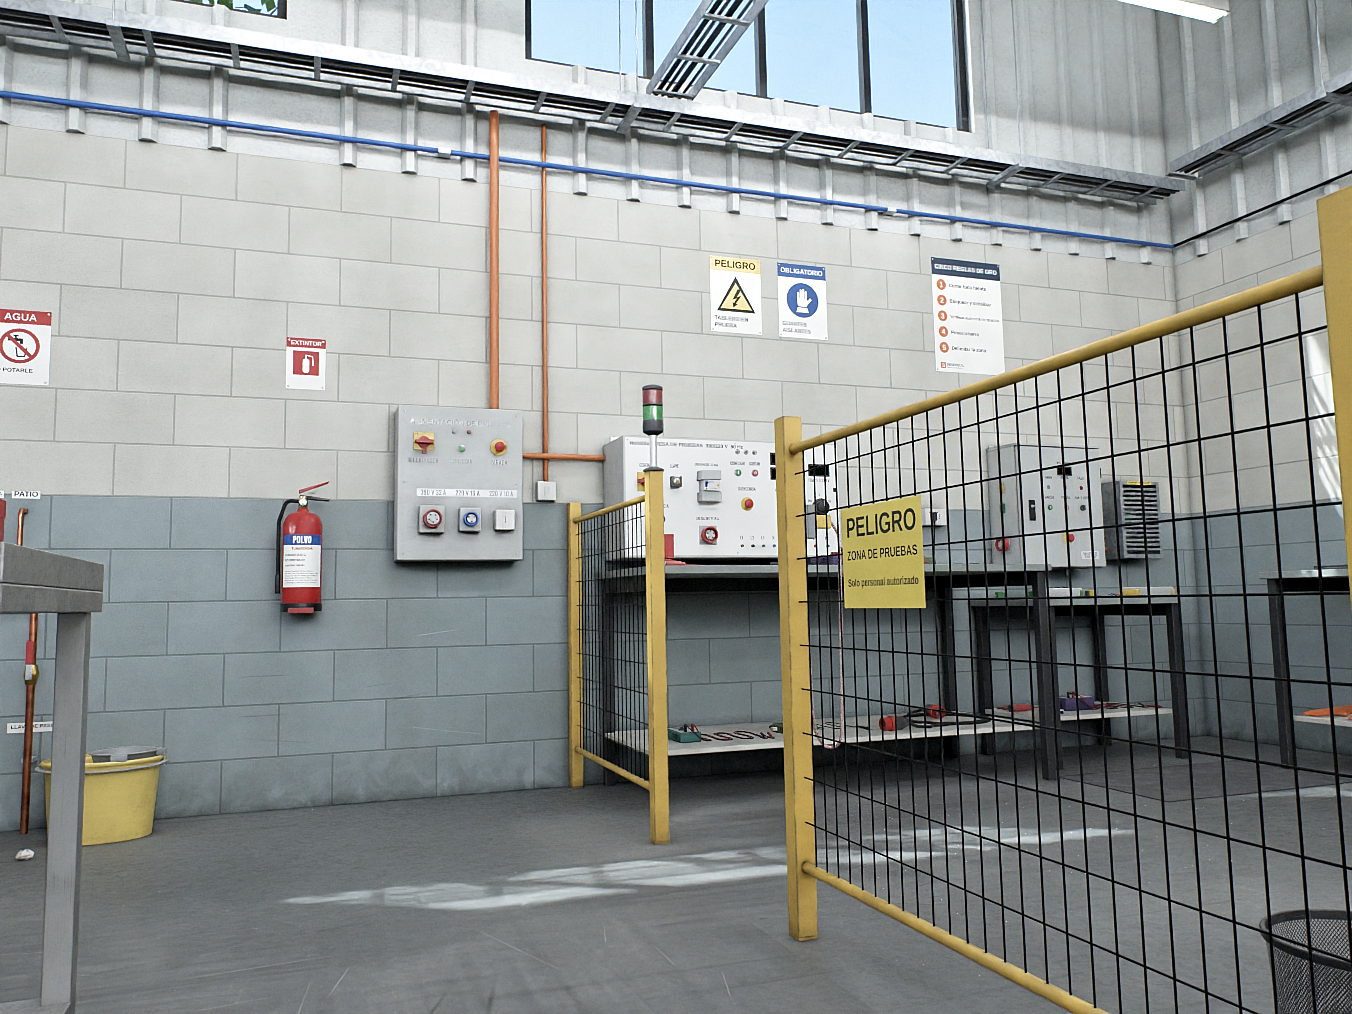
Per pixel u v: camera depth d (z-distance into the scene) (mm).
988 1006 1894
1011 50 5480
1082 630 5242
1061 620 5204
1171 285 5695
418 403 4217
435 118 4367
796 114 4981
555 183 4521
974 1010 1877
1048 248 5426
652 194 4675
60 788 1388
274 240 4091
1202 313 1289
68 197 3854
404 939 2337
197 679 3833
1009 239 5344
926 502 5003
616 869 2920
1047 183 5269
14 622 3652
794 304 4866
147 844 3342
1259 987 1962
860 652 4794
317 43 3932
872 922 2399
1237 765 4470
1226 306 1256
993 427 5185
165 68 4018
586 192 4547
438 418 4080
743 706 4566
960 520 5060
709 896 2635
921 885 2701
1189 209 5615
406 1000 1974
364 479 4113
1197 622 5507
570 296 4490
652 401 3356
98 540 3769
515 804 3903
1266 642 5118
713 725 4477
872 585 2043
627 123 4481
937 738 4887
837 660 4749
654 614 3289
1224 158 5228
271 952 2265
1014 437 5223
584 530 4189
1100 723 5178
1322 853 2956
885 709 4808
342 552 4055
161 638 3806
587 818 3624
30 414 3737
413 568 4142
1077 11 5669
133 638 3775
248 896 2712
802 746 2327
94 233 3871
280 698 3923
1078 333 5435
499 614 4241
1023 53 5481
